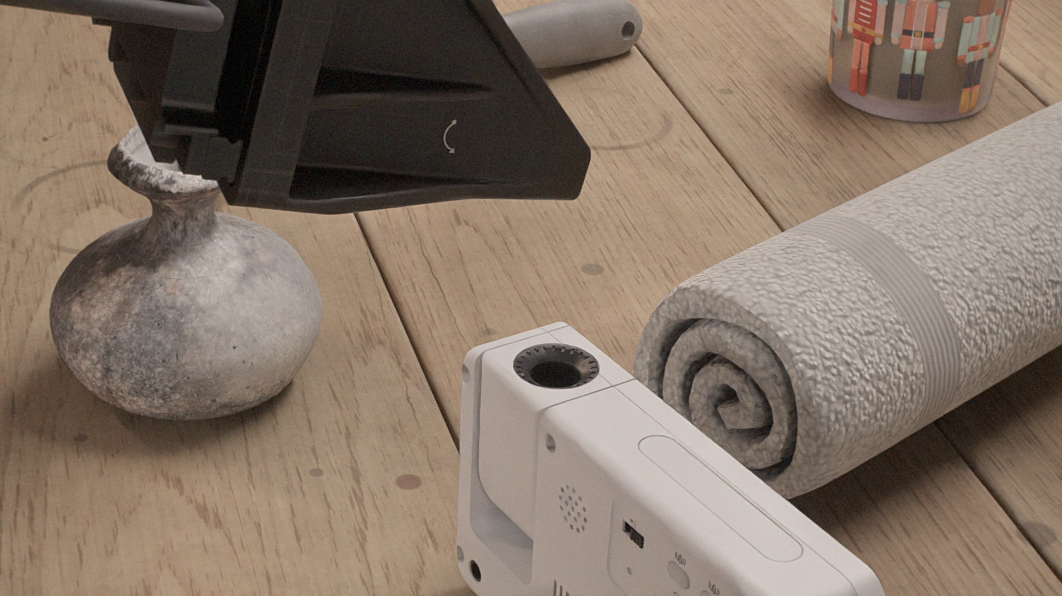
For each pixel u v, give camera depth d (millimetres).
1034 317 695
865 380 640
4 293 781
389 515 671
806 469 640
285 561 648
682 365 669
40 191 853
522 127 442
